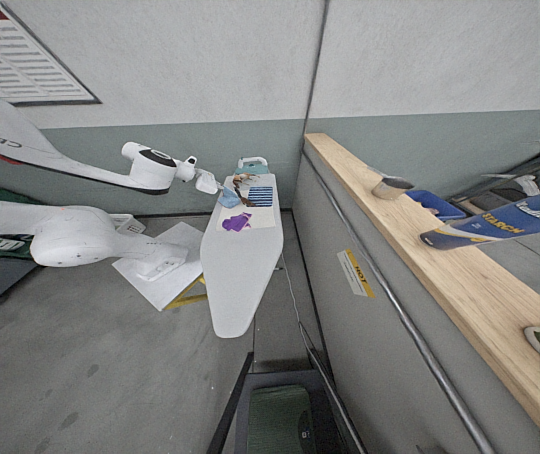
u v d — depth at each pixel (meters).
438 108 0.758
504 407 0.156
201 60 0.553
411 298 0.256
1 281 1.060
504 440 0.159
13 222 0.240
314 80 0.614
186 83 0.613
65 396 0.747
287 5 0.452
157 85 0.615
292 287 1.119
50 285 1.181
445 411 0.216
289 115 0.753
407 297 0.264
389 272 0.301
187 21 0.470
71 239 0.260
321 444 0.521
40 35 0.481
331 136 0.876
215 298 0.387
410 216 0.306
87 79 0.586
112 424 0.680
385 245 0.306
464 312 0.178
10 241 1.207
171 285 0.508
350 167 0.491
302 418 0.534
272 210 0.648
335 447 0.516
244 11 0.458
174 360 0.835
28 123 0.208
